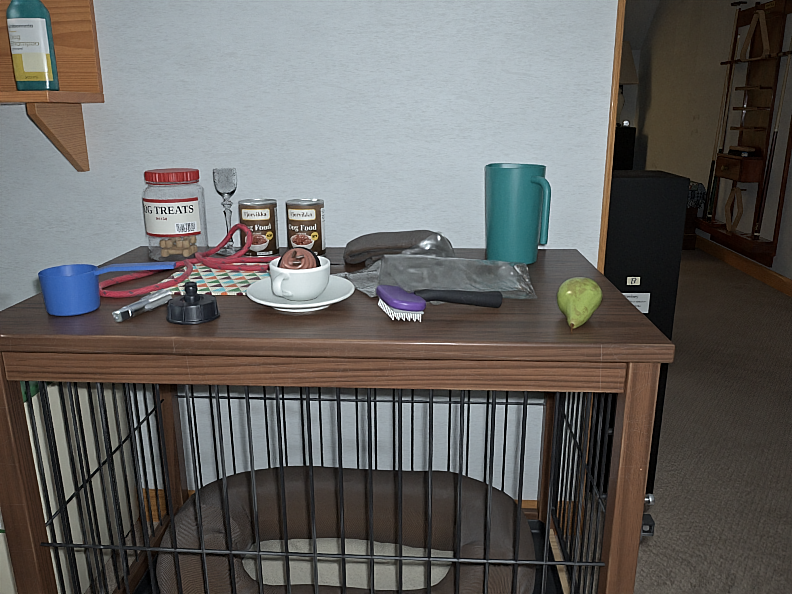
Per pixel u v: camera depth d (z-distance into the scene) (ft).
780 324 10.199
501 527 3.963
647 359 2.692
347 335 2.798
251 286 3.283
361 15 4.248
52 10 4.286
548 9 4.174
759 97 12.929
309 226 4.180
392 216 4.597
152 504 5.307
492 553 3.729
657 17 19.072
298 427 5.090
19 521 3.138
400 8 4.223
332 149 4.494
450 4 4.199
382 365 2.843
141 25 4.341
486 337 2.766
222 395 5.052
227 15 4.294
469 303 3.115
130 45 4.380
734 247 13.915
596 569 4.770
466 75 4.313
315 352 2.767
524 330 2.852
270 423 5.095
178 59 4.388
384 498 4.415
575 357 2.707
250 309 3.171
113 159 4.598
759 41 12.935
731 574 4.701
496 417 4.972
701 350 9.114
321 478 4.514
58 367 2.935
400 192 4.548
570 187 4.473
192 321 2.950
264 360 2.868
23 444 3.099
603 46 4.216
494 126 4.391
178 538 3.883
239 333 2.829
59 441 4.040
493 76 4.305
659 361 2.693
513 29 4.219
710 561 4.841
